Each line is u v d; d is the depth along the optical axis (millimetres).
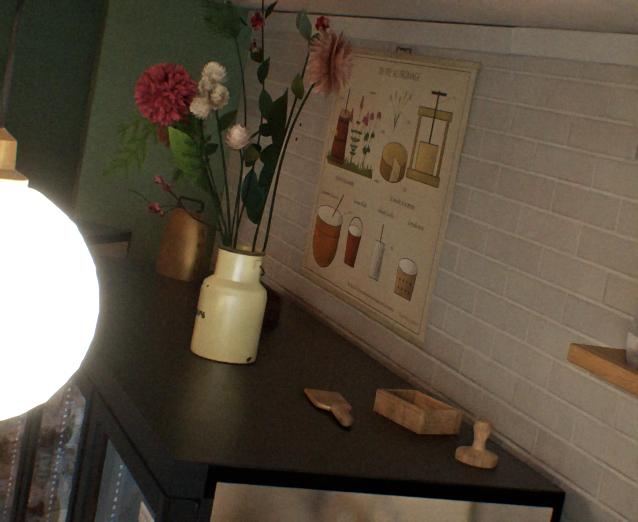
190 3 4736
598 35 2613
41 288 1312
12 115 5604
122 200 4783
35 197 1374
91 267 1397
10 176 1364
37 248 1321
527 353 2758
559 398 2624
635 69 2527
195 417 2418
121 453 2464
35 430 3290
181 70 2894
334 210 3835
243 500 2196
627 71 2551
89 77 5676
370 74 3716
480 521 2345
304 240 4051
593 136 2632
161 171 4809
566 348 2624
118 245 4525
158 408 2431
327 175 3922
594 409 2508
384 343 3418
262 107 2942
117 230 4569
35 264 1313
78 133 5703
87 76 5673
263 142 4538
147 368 2714
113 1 4650
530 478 2433
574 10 2246
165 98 2855
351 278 3654
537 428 2685
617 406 2441
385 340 3415
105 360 2715
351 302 3621
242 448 2280
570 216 2673
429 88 3347
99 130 4714
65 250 1350
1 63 5553
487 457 2450
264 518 2213
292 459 2271
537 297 2750
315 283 3921
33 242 1321
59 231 1354
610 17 2250
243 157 2813
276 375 2867
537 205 2798
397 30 3532
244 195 2969
